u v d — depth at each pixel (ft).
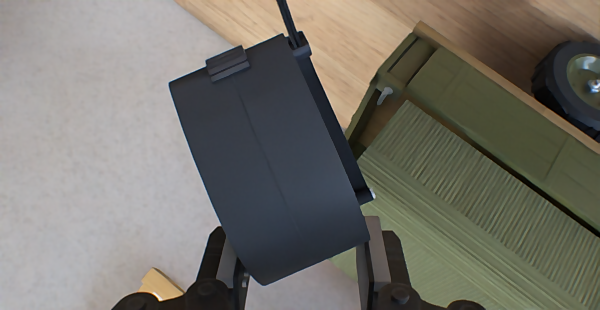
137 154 1.555
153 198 1.504
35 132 1.527
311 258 0.516
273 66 0.487
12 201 1.428
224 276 0.497
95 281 1.375
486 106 0.808
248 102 0.477
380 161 0.756
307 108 0.471
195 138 0.473
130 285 1.387
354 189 0.670
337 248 0.519
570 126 0.822
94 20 1.738
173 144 1.590
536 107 0.827
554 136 0.806
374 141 0.765
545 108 0.830
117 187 1.499
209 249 0.554
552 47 1.022
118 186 1.501
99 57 1.678
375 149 0.760
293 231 0.478
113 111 1.603
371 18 1.275
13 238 1.386
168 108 1.642
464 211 0.740
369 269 0.511
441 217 0.738
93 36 1.709
